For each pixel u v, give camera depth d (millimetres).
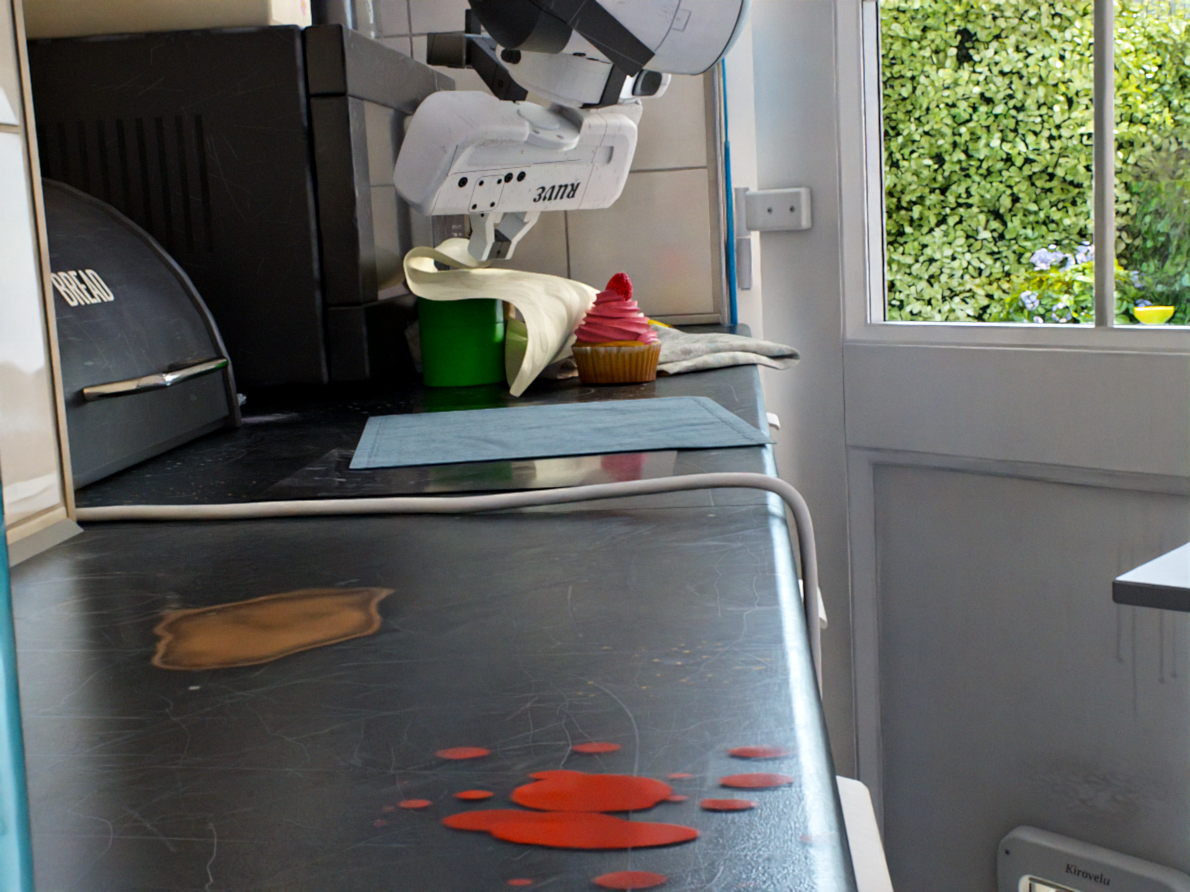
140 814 331
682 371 1181
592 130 1130
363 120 1125
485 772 345
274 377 1116
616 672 415
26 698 421
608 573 531
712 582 510
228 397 983
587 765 346
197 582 552
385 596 515
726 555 549
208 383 952
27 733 391
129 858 308
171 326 921
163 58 1089
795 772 335
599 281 1695
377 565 564
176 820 327
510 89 1116
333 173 1091
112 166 1103
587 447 811
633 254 1687
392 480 746
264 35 1081
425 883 288
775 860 290
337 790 339
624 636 450
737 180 1763
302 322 1108
